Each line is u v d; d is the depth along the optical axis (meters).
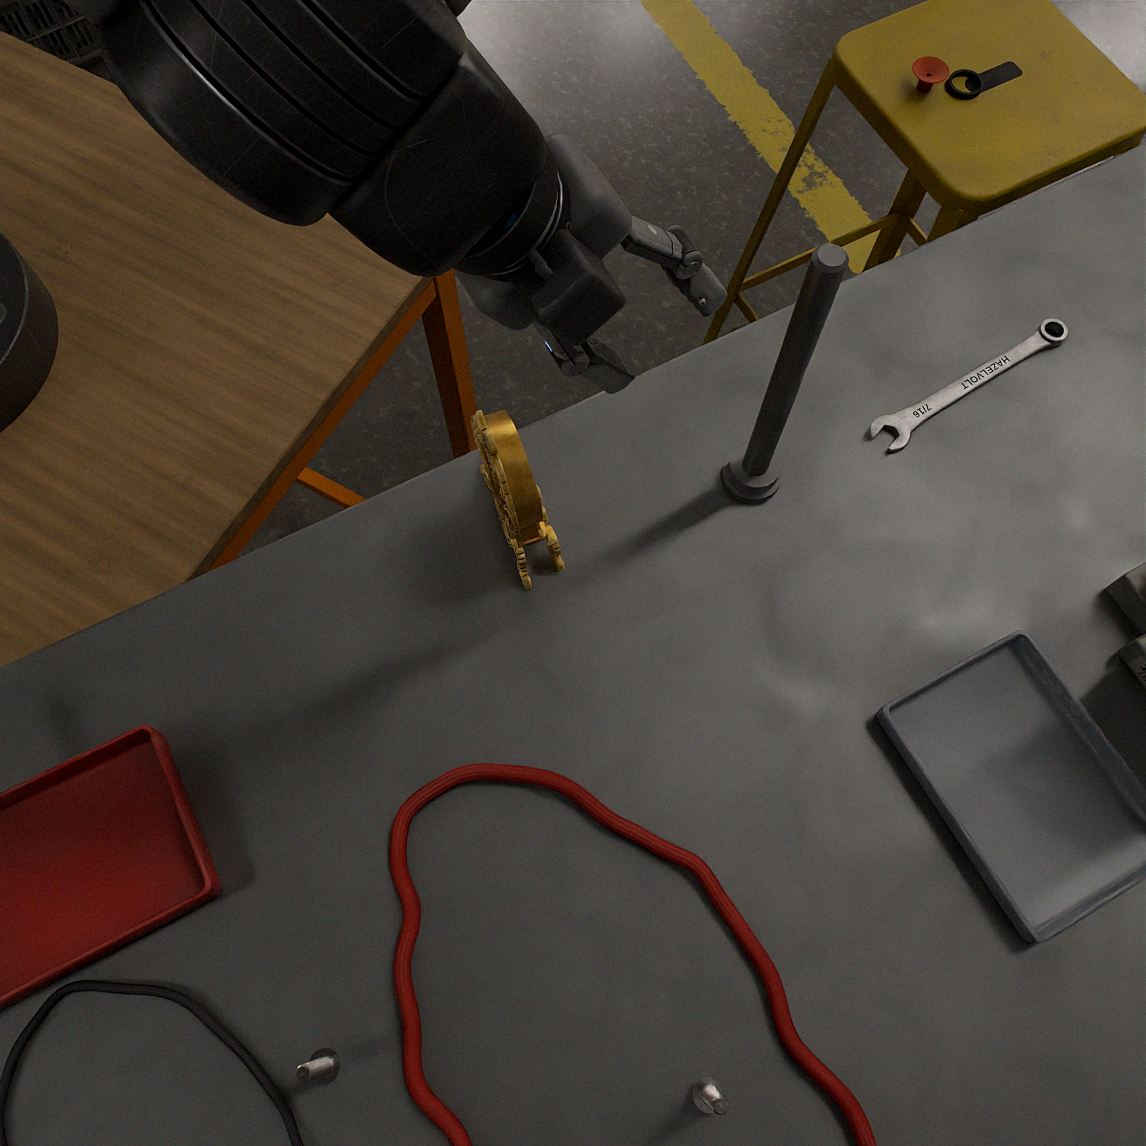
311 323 0.737
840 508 0.595
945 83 1.068
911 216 1.553
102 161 0.796
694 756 0.538
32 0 1.525
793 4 2.035
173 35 0.197
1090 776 0.531
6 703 0.548
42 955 0.495
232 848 0.518
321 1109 0.473
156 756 0.534
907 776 0.534
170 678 0.553
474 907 0.508
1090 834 0.520
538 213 0.274
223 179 0.206
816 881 0.513
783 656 0.559
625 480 0.602
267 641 0.562
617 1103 0.474
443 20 0.202
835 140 1.894
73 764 0.518
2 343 0.675
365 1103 0.474
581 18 2.017
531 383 1.684
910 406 0.617
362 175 0.239
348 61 0.197
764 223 1.338
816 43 1.992
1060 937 0.503
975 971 0.497
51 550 0.666
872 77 1.071
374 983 0.494
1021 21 1.104
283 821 0.524
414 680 0.553
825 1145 0.467
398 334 0.767
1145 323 0.647
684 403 0.623
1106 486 0.601
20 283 0.694
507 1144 0.467
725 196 1.841
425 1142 0.467
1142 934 0.504
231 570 0.578
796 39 1.996
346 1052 0.482
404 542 0.586
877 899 0.510
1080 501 0.597
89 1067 0.479
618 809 0.527
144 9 0.196
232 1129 0.469
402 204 0.245
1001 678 0.552
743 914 0.507
